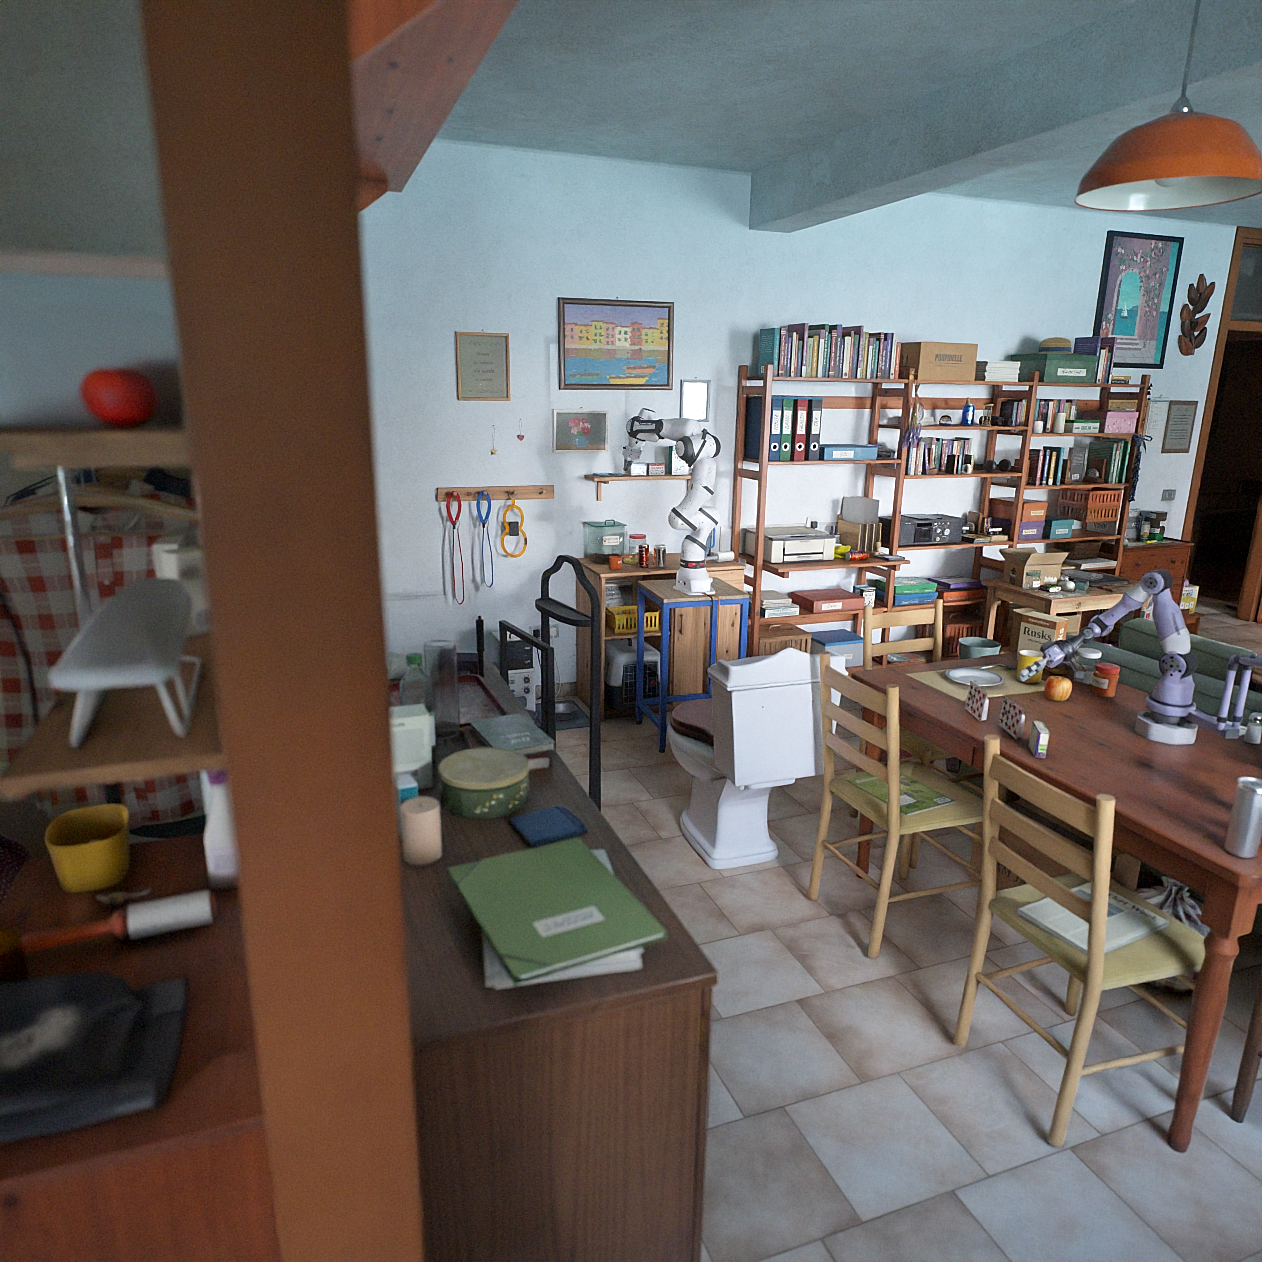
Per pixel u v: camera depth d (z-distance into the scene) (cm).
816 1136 206.9
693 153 424.0
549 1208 128.5
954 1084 223.1
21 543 168.9
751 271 473.9
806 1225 184.8
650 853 331.4
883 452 498.7
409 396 429.2
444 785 173.7
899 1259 177.9
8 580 169.2
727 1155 201.4
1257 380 1104.8
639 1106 129.6
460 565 458.8
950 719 259.4
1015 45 286.1
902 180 353.0
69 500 149.9
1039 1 253.8
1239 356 1123.2
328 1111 84.6
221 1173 104.0
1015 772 203.3
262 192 63.9
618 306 452.5
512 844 162.6
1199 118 197.7
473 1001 121.1
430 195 410.3
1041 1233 183.9
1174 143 196.7
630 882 150.8
